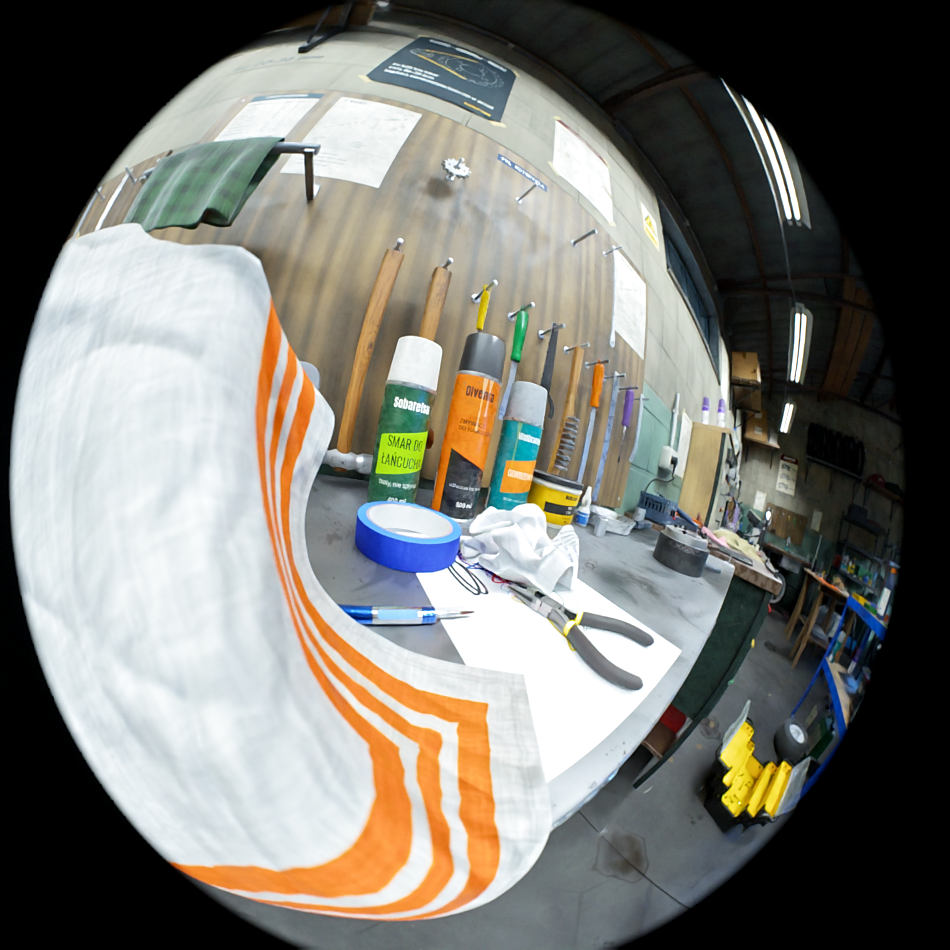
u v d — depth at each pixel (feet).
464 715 0.288
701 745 1.611
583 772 0.199
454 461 1.091
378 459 0.973
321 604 0.339
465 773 0.200
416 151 0.959
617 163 1.699
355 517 0.899
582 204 1.631
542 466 1.925
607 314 1.938
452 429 1.092
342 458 1.157
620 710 0.298
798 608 3.021
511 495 1.234
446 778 0.188
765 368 6.092
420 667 0.360
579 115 1.256
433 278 1.147
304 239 0.922
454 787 0.178
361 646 0.332
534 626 0.532
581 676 0.387
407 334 1.317
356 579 0.552
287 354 0.267
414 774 0.174
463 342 1.461
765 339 4.741
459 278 1.350
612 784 1.596
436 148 0.994
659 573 0.994
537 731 0.272
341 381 1.231
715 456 3.118
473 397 1.047
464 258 1.327
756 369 4.307
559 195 1.455
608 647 0.473
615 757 0.212
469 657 0.410
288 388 0.281
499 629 0.504
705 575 1.049
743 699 2.032
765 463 7.883
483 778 0.196
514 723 0.282
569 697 0.337
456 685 0.340
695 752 1.552
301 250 0.937
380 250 1.122
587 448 1.901
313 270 1.005
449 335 1.416
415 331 1.331
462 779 0.191
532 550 0.726
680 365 2.979
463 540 0.880
